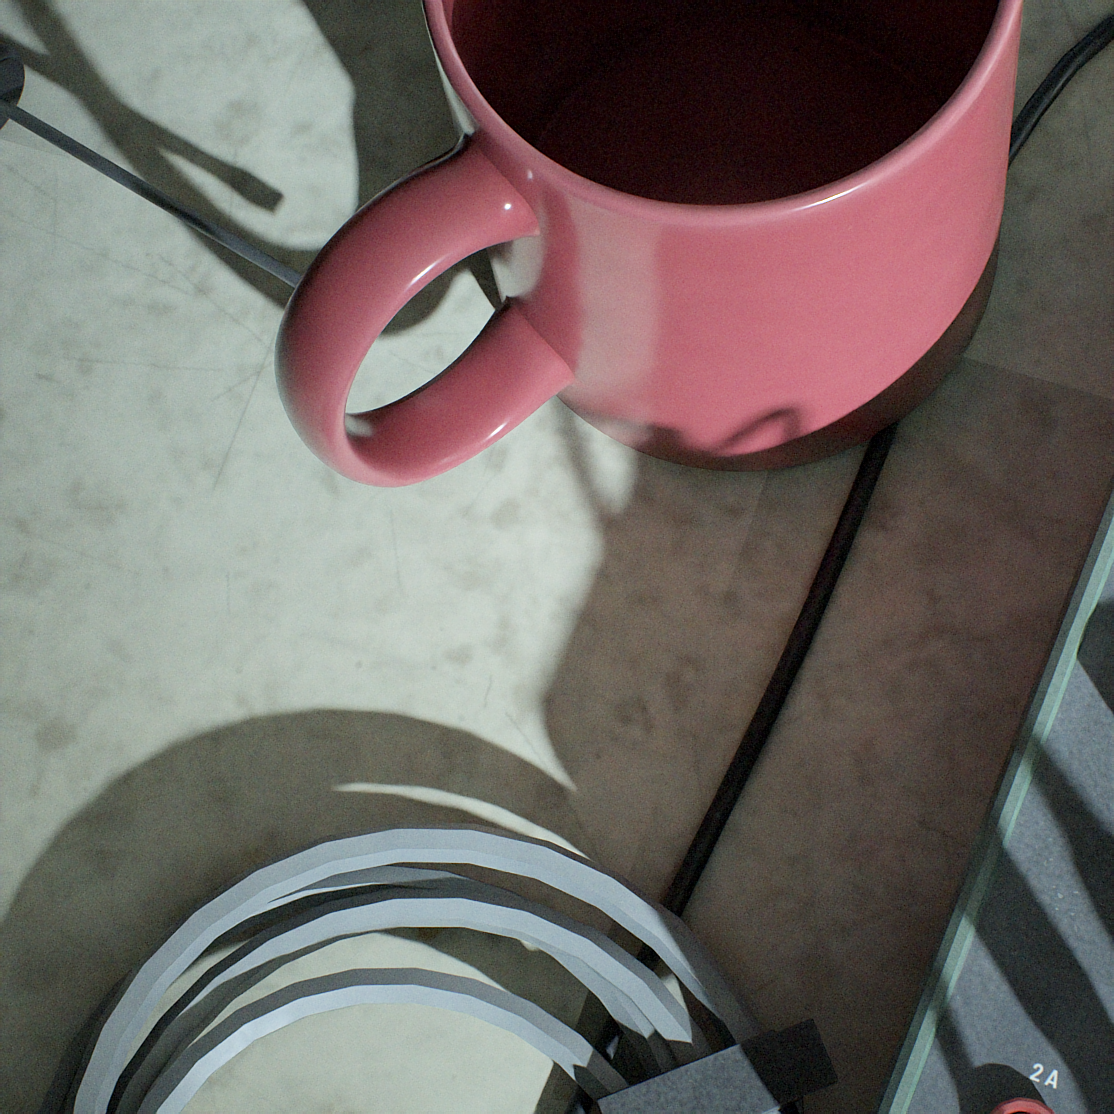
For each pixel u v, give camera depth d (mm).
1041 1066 440
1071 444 512
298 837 503
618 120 532
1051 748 454
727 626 508
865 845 495
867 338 473
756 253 433
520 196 442
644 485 516
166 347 531
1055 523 508
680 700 505
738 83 532
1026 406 515
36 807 509
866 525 511
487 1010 481
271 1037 494
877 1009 487
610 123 532
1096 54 531
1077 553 506
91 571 520
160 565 519
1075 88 531
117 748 510
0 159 545
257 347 530
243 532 520
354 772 506
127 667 514
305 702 510
